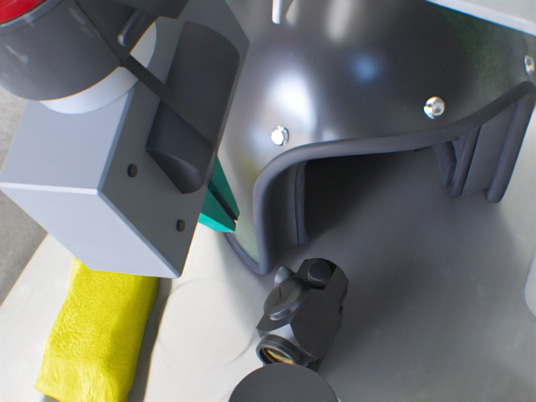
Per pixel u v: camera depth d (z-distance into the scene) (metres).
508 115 0.796
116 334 0.748
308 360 0.735
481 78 0.691
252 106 0.707
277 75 0.690
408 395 0.785
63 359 0.742
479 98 0.691
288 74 0.686
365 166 0.891
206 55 0.528
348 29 0.676
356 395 0.782
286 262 0.838
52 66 0.454
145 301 0.778
